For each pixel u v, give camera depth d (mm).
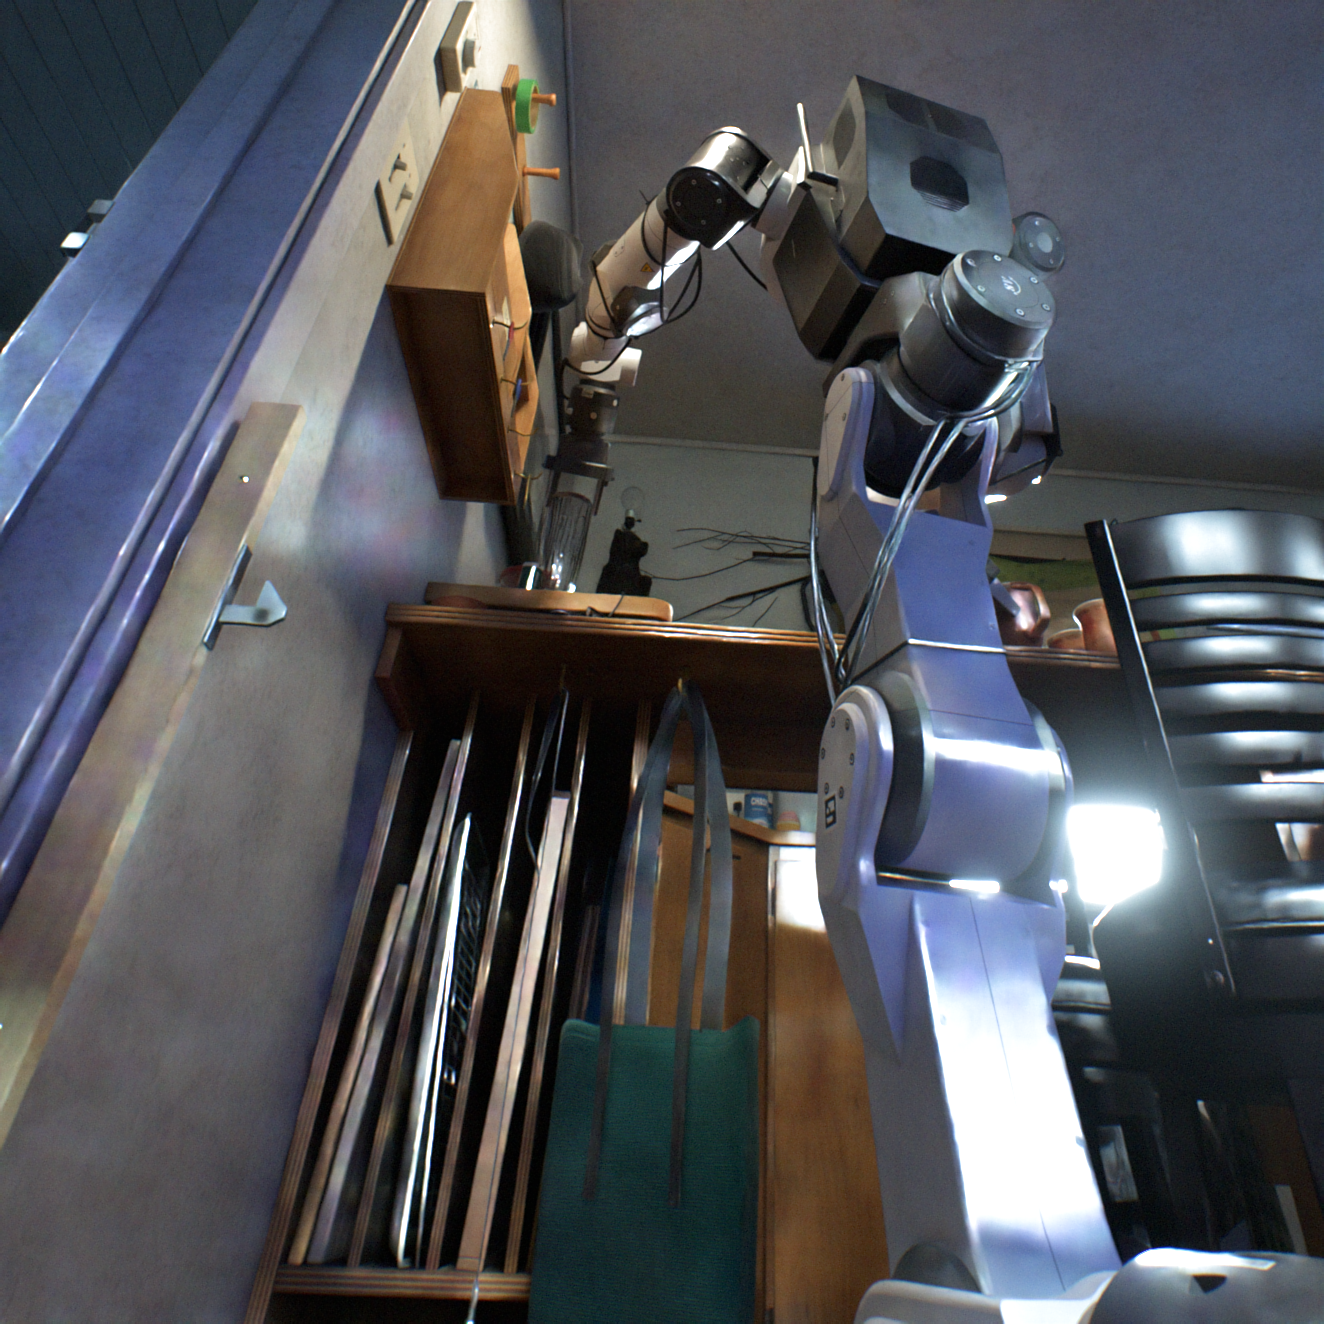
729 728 1464
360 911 1200
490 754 1532
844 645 874
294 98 977
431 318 1211
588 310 1489
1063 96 2414
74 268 795
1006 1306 481
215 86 978
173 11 2223
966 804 732
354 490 1078
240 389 746
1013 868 753
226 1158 883
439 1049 1128
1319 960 862
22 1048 478
